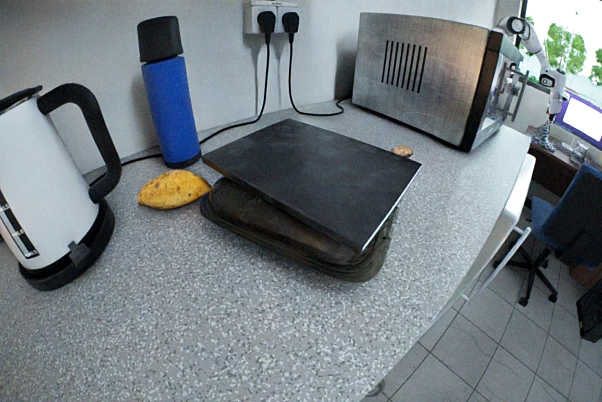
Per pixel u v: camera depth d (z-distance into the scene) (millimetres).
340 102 752
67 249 197
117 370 141
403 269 253
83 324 165
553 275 1164
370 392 279
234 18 448
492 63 356
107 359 146
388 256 267
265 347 183
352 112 672
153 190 288
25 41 183
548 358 741
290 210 218
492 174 433
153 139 480
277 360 174
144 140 466
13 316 135
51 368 115
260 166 268
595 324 685
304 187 239
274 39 539
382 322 204
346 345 187
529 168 595
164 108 331
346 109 693
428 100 510
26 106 131
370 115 660
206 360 168
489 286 1170
